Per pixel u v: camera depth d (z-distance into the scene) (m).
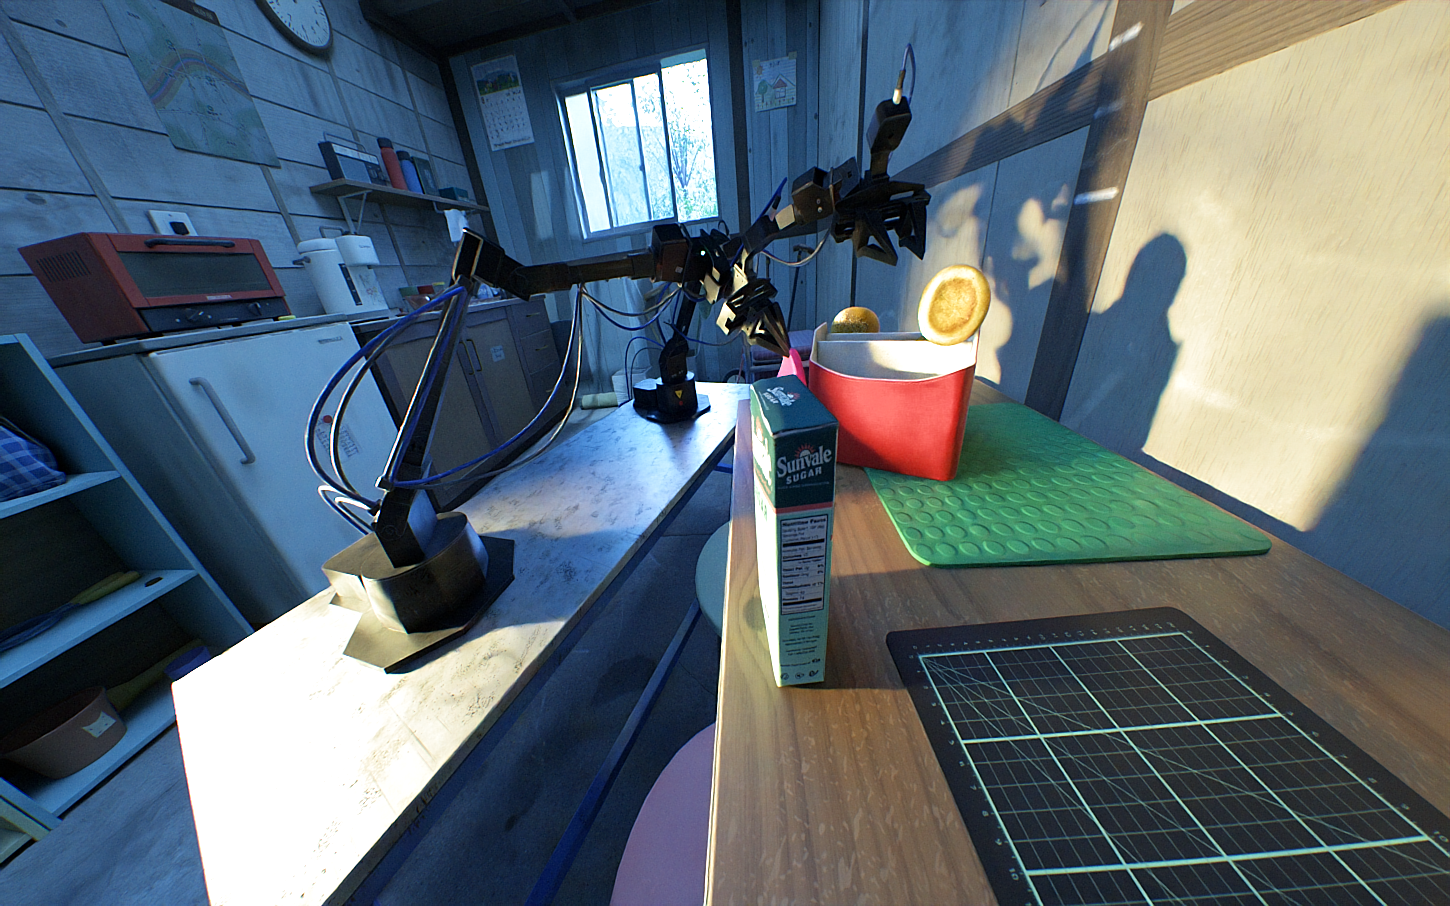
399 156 1.776
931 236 0.883
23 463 0.738
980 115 0.676
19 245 0.848
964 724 0.209
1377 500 0.251
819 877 0.167
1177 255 0.373
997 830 0.170
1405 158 0.231
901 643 0.258
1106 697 0.210
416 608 0.422
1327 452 0.275
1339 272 0.264
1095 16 0.444
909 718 0.219
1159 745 0.187
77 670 0.892
